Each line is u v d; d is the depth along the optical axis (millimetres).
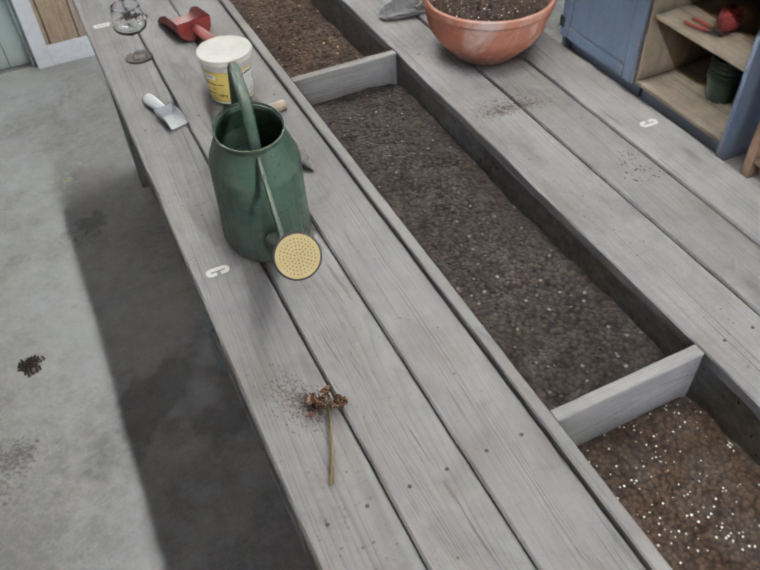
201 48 1709
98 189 3006
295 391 1166
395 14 2030
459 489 1039
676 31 3145
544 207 1472
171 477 2080
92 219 2875
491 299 1383
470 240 1502
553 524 998
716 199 1452
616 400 1143
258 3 2349
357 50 2104
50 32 3619
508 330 1322
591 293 1377
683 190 1475
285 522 1974
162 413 2232
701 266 1326
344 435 1107
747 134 2940
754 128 2935
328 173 1554
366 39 2025
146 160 1609
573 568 956
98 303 2560
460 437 1098
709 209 1433
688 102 3101
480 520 1006
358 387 1168
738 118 2842
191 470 2093
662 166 1534
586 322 1335
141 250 2741
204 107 1749
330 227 1435
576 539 983
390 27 1992
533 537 987
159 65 1893
